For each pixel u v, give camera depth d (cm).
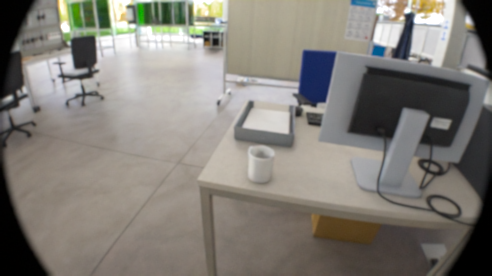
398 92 59.2
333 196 64.7
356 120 65.8
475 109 57.1
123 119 272.2
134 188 164.5
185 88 401.4
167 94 366.4
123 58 666.1
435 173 73.9
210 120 282.3
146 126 258.3
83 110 292.0
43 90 368.2
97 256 111.7
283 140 87.7
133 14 842.9
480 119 66.9
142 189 164.2
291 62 309.8
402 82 58.6
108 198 152.5
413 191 65.3
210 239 82.0
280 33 295.7
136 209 146.2
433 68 56.4
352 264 117.2
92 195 153.3
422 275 106.7
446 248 120.9
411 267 112.7
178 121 274.9
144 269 109.1
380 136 66.1
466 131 60.7
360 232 125.2
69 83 410.0
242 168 74.9
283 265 116.9
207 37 954.1
